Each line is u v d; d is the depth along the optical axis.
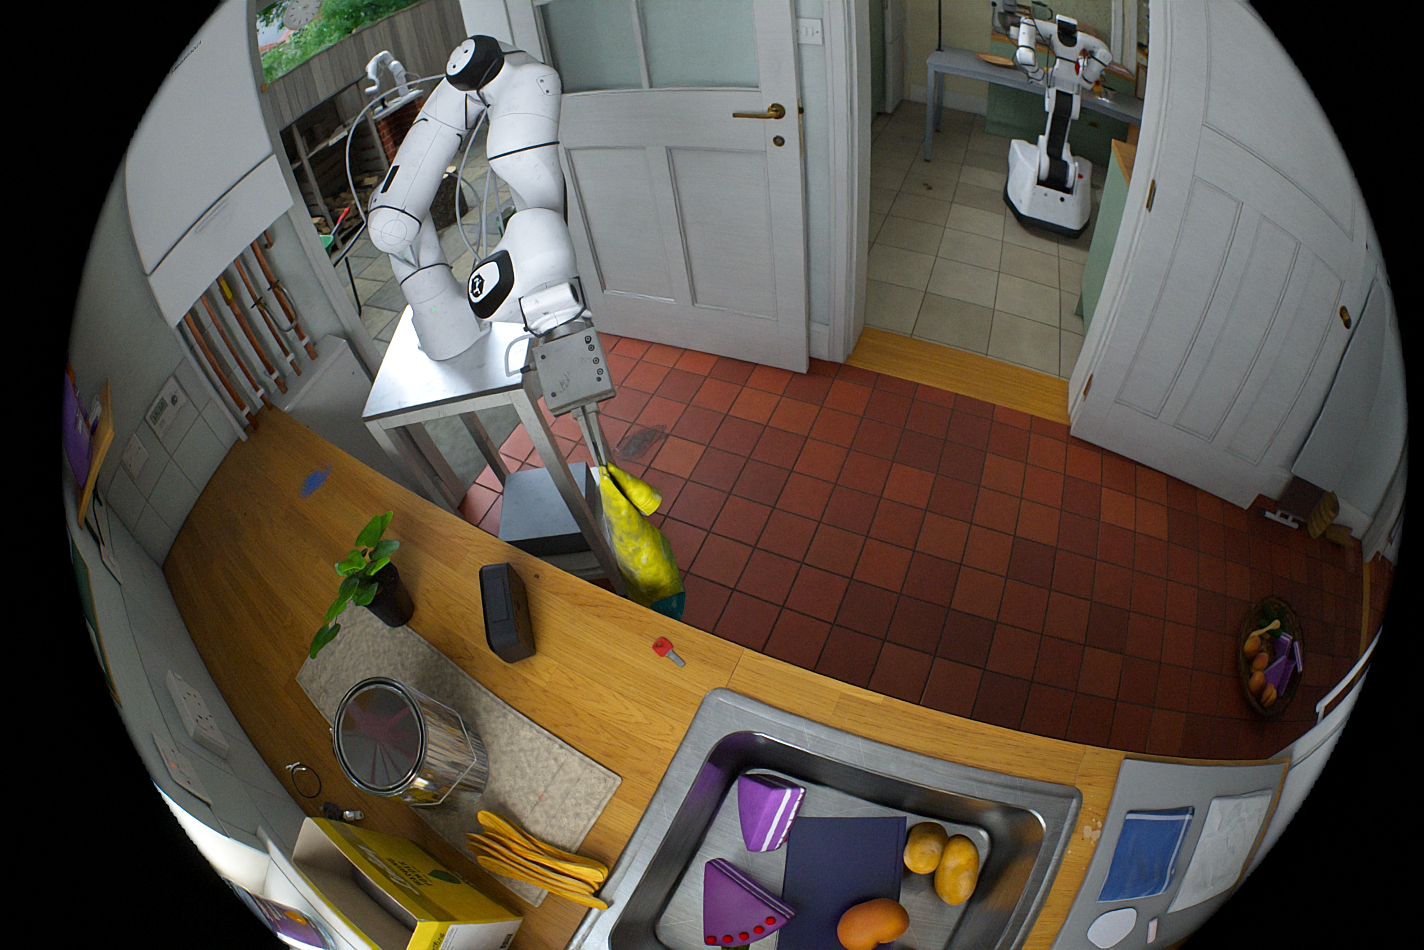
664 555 0.886
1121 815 0.473
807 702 0.667
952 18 3.662
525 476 1.688
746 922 0.529
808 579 1.746
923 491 1.903
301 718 0.651
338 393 1.321
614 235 2.134
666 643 0.732
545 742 0.648
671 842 0.586
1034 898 0.440
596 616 0.767
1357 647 0.931
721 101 1.545
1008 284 2.594
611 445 2.161
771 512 1.916
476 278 0.745
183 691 0.438
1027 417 2.058
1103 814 0.492
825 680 0.683
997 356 2.280
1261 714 1.045
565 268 0.727
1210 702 1.216
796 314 2.085
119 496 0.676
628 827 0.576
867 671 1.538
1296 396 1.199
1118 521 1.720
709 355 2.423
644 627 0.752
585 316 0.754
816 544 1.821
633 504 0.815
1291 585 1.356
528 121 0.714
